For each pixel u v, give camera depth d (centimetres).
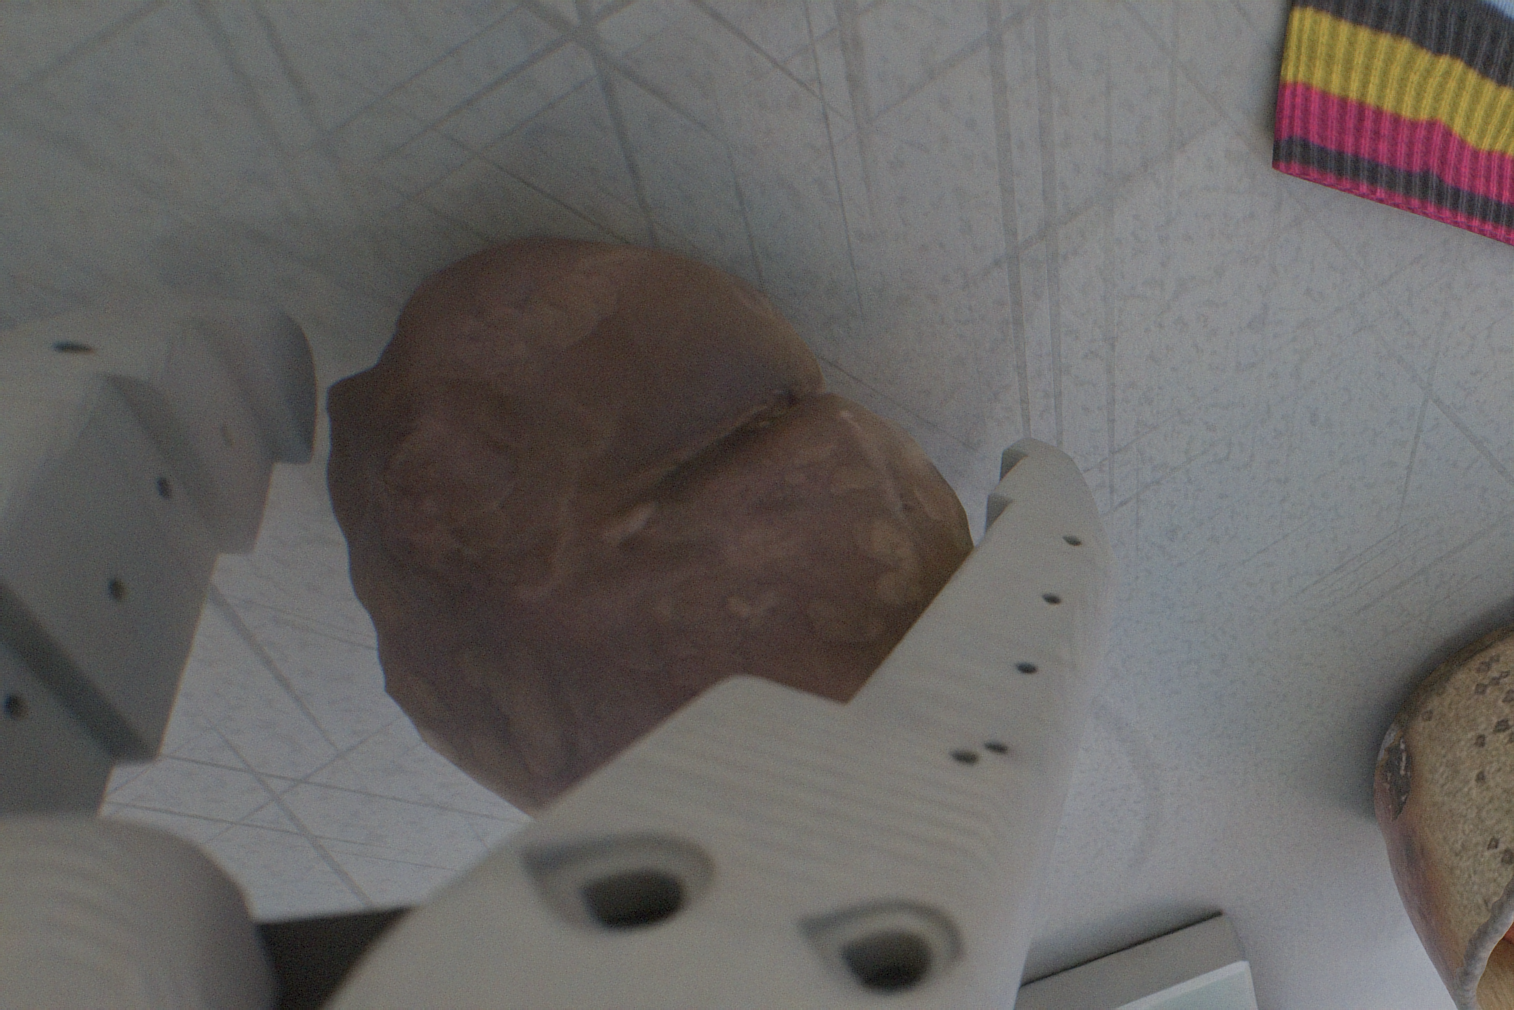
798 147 8.7
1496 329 13.2
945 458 11.1
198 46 6.8
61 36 6.6
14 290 7.2
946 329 10.2
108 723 5.5
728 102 8.3
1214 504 13.2
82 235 7.2
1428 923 15.8
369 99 7.4
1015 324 10.5
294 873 11.2
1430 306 12.5
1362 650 16.5
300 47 7.0
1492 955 19.0
